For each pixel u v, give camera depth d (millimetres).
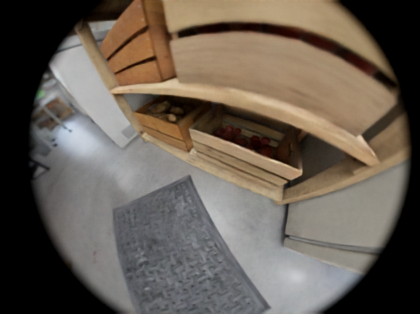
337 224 138
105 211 346
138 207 399
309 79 97
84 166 505
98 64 208
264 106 133
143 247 287
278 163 270
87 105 288
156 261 253
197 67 158
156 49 152
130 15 75
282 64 102
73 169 462
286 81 118
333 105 100
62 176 385
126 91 257
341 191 172
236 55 119
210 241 338
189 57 144
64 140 735
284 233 353
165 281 202
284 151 426
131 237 297
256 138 564
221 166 477
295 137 353
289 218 356
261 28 101
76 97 218
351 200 130
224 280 229
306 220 257
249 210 441
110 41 133
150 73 205
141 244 287
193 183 523
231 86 167
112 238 270
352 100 75
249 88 156
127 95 505
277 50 90
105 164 549
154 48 146
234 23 91
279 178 323
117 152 635
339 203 163
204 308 142
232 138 560
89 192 386
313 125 111
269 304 143
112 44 142
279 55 94
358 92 62
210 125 496
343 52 57
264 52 100
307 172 377
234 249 324
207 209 442
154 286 177
